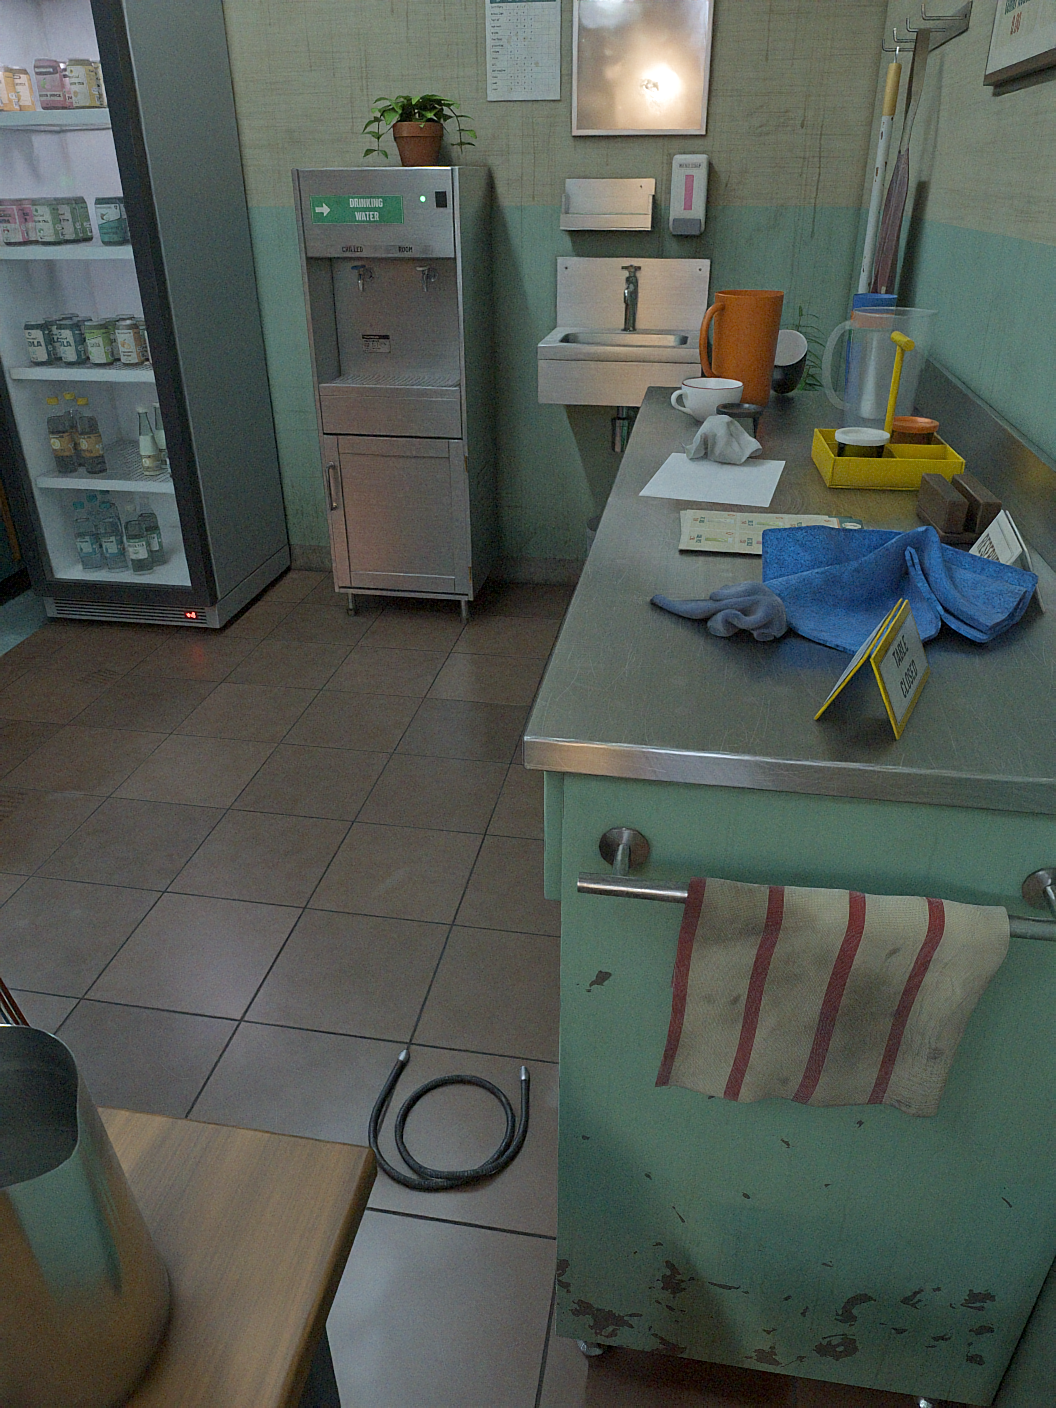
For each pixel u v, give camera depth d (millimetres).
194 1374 480
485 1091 1545
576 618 930
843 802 727
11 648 3015
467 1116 1504
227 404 3000
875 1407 1139
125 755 2451
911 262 1995
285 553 3518
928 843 731
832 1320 1023
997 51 1388
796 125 2694
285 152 2944
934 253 1790
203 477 2890
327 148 2920
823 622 909
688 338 2824
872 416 1688
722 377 1753
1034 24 1225
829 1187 927
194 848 2109
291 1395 477
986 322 1420
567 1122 945
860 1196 926
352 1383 1166
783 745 722
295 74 2840
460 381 2783
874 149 2588
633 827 769
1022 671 828
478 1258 1304
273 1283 521
